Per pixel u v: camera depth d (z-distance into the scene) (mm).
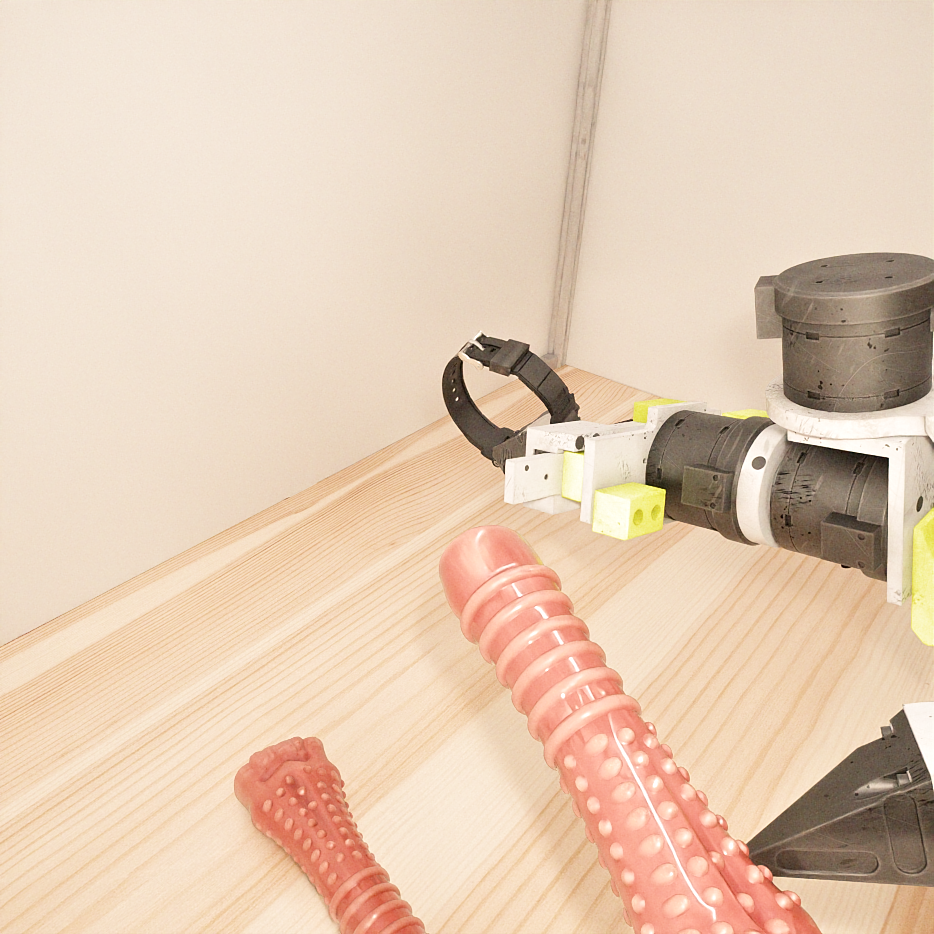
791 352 362
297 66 701
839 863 277
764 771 614
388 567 788
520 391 1122
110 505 706
